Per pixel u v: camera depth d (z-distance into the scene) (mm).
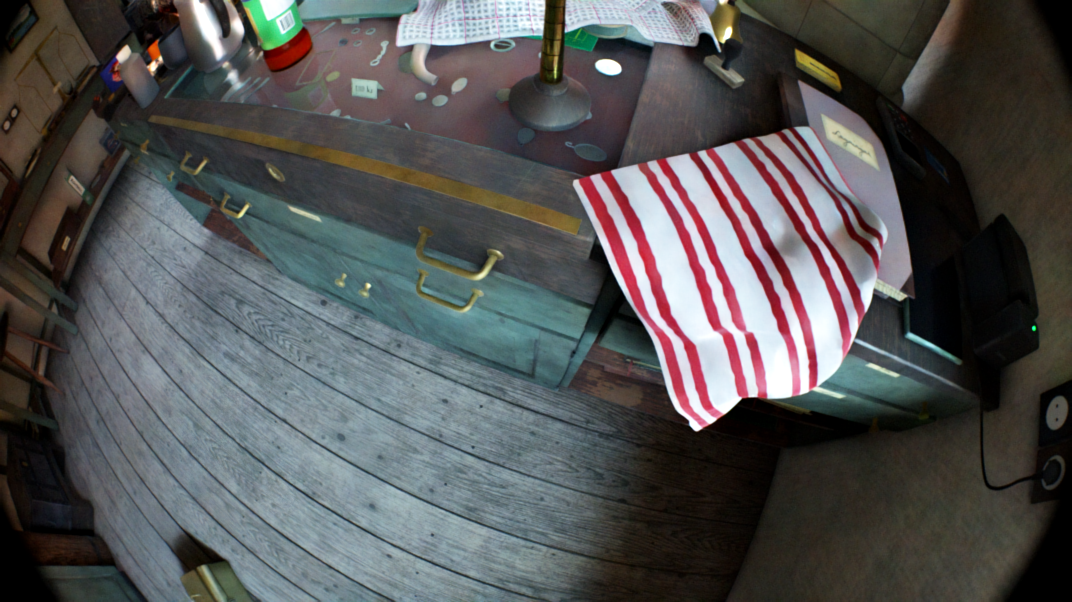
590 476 1067
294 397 1128
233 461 1010
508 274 493
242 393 1116
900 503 428
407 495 1029
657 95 417
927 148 449
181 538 820
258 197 594
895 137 412
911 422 450
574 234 342
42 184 708
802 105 395
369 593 874
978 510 194
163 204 1451
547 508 1027
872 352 305
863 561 436
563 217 347
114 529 705
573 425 1130
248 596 773
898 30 419
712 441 1099
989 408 257
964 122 428
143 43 2709
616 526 1001
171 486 912
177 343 1166
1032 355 187
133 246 1349
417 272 610
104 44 753
